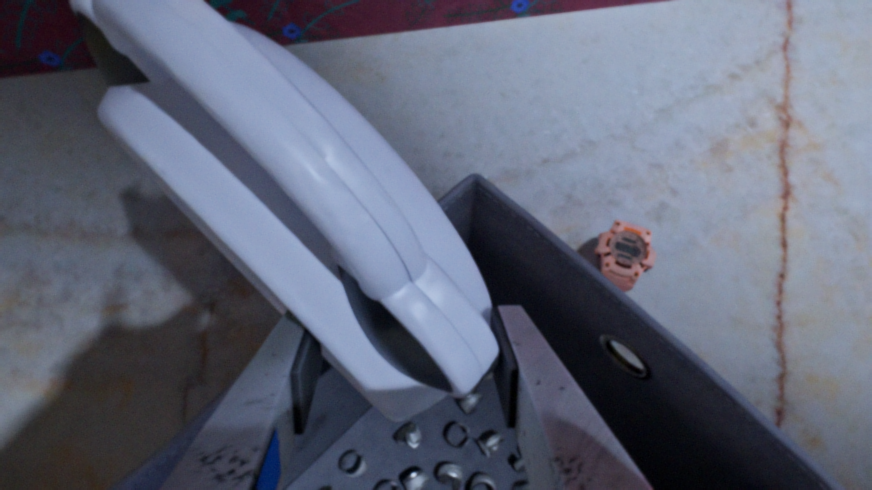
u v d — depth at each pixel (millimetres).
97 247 630
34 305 604
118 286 613
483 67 729
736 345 597
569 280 356
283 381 125
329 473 541
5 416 561
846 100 717
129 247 630
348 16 712
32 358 583
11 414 562
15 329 594
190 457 101
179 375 578
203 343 591
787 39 753
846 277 627
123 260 624
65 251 627
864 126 702
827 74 732
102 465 545
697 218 652
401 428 557
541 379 128
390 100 708
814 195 665
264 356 135
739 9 771
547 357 137
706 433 355
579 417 115
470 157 679
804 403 575
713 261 632
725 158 683
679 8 771
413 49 739
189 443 308
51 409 564
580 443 107
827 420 569
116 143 680
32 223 640
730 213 655
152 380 576
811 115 708
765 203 660
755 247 639
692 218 652
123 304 606
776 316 609
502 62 733
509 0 730
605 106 709
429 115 701
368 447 550
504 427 559
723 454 356
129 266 622
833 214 656
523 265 391
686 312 610
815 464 288
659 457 444
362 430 556
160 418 562
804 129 700
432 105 706
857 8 775
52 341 590
